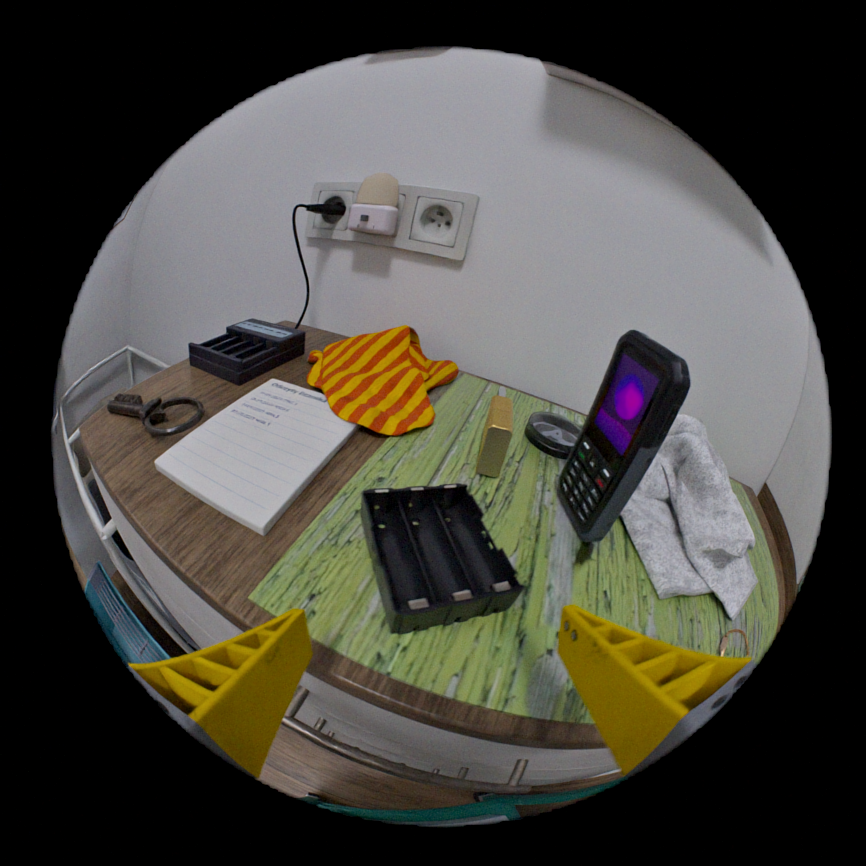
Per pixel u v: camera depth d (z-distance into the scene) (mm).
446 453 266
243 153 341
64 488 404
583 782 464
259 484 189
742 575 172
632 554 209
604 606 169
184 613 245
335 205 348
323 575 156
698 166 188
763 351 273
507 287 362
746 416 319
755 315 259
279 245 415
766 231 168
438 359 429
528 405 374
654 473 247
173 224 443
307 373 336
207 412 245
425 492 198
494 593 146
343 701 156
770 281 219
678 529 230
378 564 153
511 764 172
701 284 279
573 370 382
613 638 75
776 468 311
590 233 303
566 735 102
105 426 188
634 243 290
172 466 177
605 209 283
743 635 136
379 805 393
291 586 146
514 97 233
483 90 235
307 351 383
